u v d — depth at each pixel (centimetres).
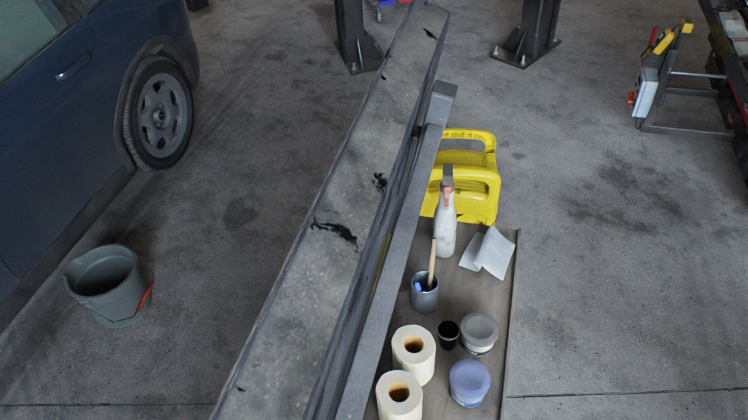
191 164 317.3
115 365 222.2
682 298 230.1
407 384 106.7
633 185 283.0
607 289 236.0
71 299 248.8
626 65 370.4
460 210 189.0
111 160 260.4
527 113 335.4
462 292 134.4
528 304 232.8
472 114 337.8
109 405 210.1
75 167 238.2
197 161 319.0
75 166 238.0
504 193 284.1
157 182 307.1
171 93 310.1
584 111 333.6
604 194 279.3
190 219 283.3
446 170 129.0
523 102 344.4
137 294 232.7
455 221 136.5
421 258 143.2
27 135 207.8
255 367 52.1
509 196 282.3
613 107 335.1
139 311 236.5
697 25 407.6
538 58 381.5
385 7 459.6
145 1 269.3
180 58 310.8
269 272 254.1
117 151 263.0
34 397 213.4
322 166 308.9
